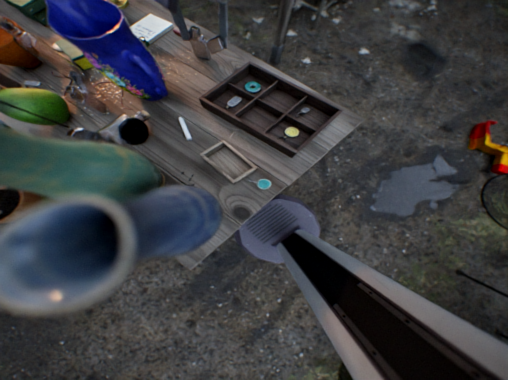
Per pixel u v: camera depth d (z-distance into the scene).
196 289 0.881
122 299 0.864
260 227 0.720
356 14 1.376
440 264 0.930
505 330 0.860
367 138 1.108
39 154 0.101
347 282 0.304
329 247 0.447
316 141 0.272
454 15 1.392
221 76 0.299
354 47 1.292
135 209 0.079
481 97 1.201
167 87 0.292
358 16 1.371
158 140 0.267
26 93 0.215
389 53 1.284
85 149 0.130
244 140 0.270
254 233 0.713
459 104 1.184
